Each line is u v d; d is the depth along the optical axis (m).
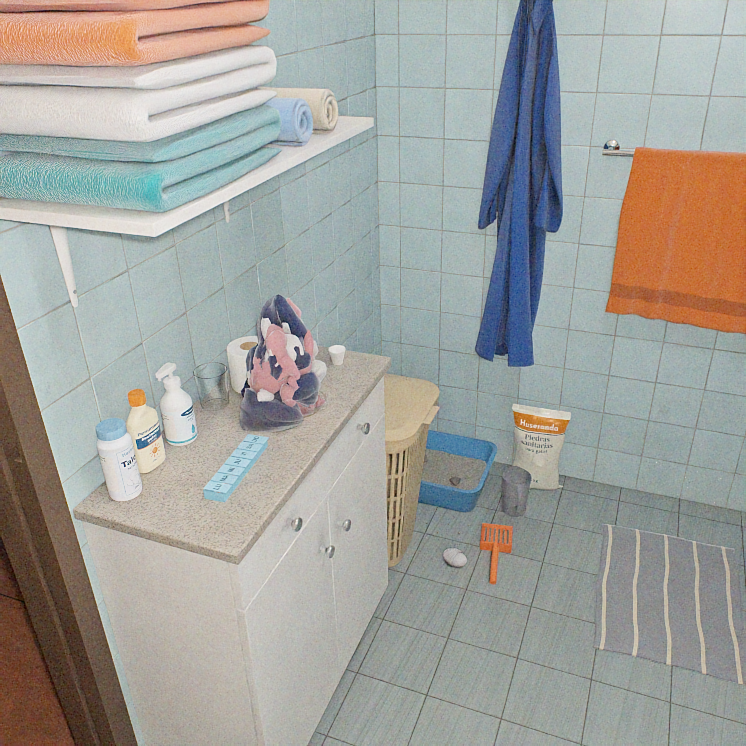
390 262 2.631
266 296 1.897
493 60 2.187
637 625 2.142
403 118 2.369
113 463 1.302
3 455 1.222
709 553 2.390
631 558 2.382
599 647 2.074
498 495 2.688
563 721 1.881
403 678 2.007
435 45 2.228
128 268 1.379
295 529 1.405
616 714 1.894
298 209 1.987
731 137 2.050
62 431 1.284
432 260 2.566
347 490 1.718
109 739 1.579
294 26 1.811
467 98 2.266
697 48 1.982
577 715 1.895
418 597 2.263
